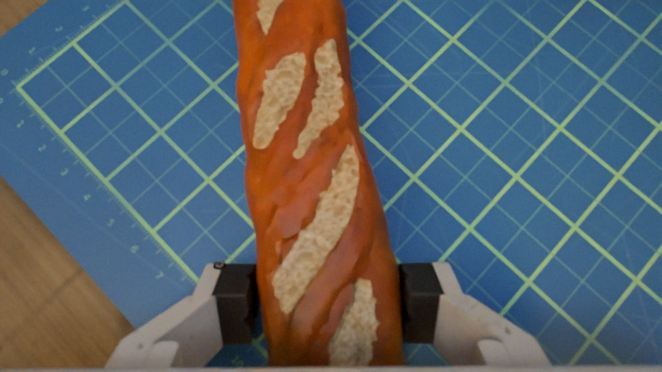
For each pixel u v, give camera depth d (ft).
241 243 0.451
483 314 0.331
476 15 0.515
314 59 0.413
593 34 0.510
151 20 0.512
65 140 0.476
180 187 0.464
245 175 0.405
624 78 0.497
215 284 0.371
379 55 0.502
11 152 0.473
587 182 0.468
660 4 0.520
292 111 0.396
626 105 0.489
